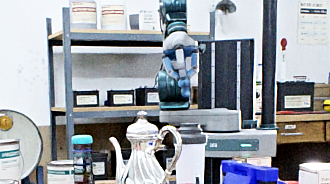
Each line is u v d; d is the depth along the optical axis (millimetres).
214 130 2010
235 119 2013
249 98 2203
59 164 1511
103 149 3342
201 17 3838
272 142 1947
